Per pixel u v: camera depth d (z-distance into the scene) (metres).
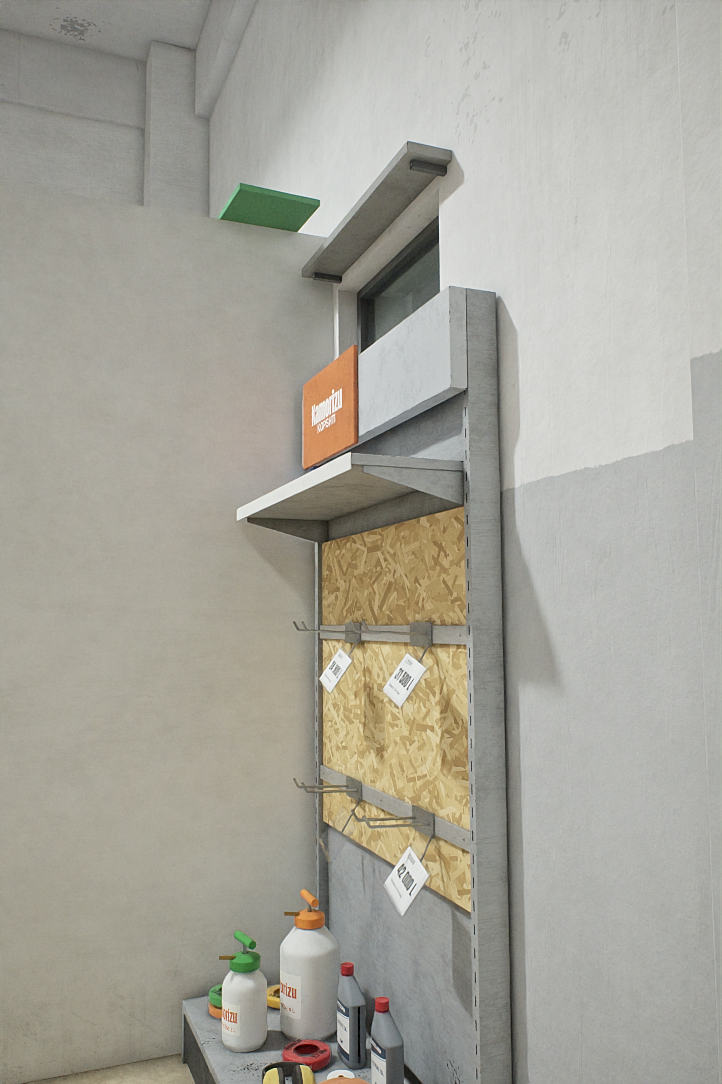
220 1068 2.274
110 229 2.846
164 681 2.790
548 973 1.792
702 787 1.410
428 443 2.257
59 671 2.675
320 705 2.905
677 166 1.501
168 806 2.762
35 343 2.728
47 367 2.736
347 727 2.690
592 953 1.660
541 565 1.854
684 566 1.461
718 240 0.977
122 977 2.669
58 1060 2.583
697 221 1.008
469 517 1.973
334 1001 2.451
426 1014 2.183
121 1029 2.656
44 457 2.710
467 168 2.209
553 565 1.813
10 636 2.631
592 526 1.695
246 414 2.967
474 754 1.924
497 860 1.922
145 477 2.821
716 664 0.964
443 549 2.124
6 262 2.716
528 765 1.880
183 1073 2.591
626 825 1.579
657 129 1.551
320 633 2.917
